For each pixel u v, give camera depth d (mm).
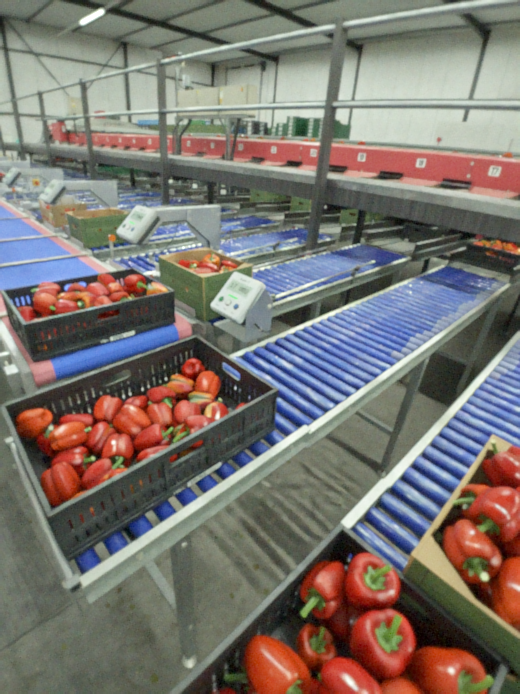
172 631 1311
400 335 1666
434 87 12405
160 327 1600
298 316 3068
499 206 1862
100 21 13304
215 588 1463
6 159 5784
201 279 1575
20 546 1534
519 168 3111
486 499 556
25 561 1479
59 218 3022
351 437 2342
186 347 1203
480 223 1956
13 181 3627
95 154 5343
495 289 2329
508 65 10693
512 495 551
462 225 2027
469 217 1988
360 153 4169
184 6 11428
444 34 11657
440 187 3679
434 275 2487
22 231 2983
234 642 482
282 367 1394
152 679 1176
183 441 795
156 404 1019
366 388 1295
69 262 2319
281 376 1327
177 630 1315
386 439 2349
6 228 3046
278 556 1606
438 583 517
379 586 540
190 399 1073
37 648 1217
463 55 11468
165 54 17588
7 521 1630
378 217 3877
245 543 1650
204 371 1190
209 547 1619
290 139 8046
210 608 1394
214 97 5175
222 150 5862
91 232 2604
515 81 10699
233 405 1142
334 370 1377
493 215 1898
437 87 12336
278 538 1684
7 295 1446
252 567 1553
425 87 12614
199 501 840
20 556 1494
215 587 1466
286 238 3179
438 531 765
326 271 2428
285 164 5021
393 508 864
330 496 1919
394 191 2255
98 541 732
